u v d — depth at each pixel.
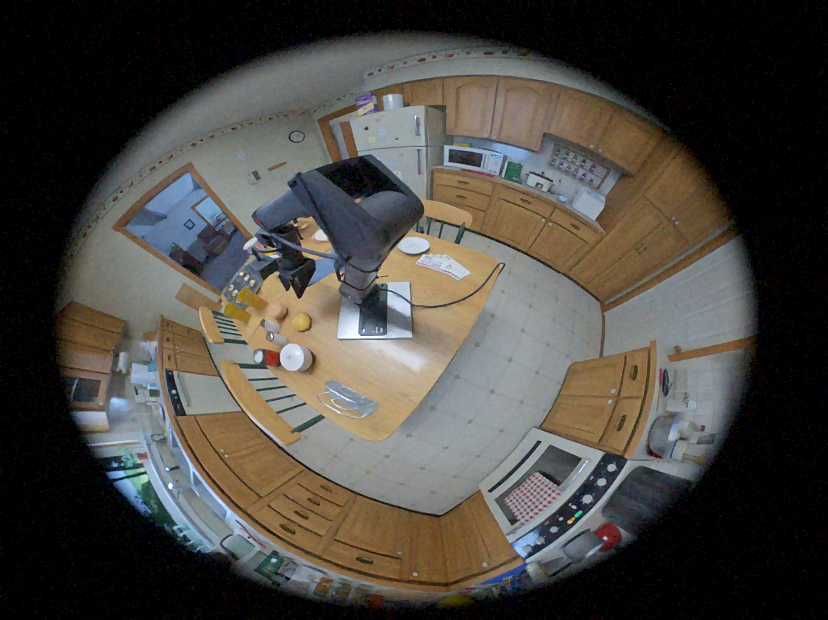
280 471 0.492
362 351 0.461
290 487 0.381
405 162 0.873
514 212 1.033
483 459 0.783
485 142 0.579
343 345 0.471
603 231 0.527
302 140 0.656
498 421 0.925
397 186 0.114
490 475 0.642
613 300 0.952
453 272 0.544
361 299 0.358
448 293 0.516
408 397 0.405
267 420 0.263
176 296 0.752
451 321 0.480
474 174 0.814
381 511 0.421
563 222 0.779
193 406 0.412
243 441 0.552
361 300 0.366
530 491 0.234
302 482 0.491
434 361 0.440
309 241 0.688
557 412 0.722
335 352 0.464
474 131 0.408
